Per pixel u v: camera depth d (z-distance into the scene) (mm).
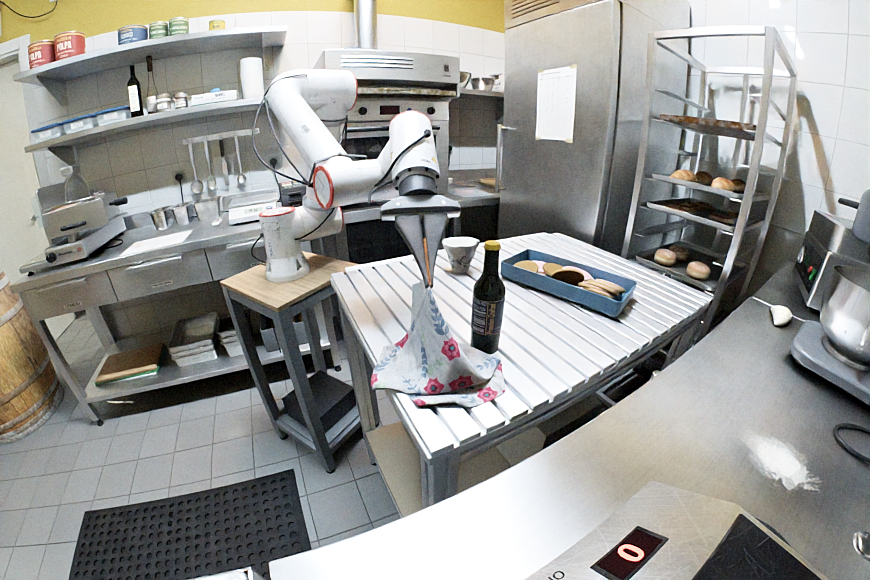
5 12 645
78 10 879
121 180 1359
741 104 905
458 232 1763
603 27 875
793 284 728
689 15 989
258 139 1643
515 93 1364
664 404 393
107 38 1025
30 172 1774
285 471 1172
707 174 995
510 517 278
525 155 1420
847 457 231
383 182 589
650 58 817
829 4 487
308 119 601
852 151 611
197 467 1130
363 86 1323
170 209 1363
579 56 1005
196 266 1214
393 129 539
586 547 206
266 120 1620
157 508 910
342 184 535
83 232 1027
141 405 1403
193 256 1193
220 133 1527
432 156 512
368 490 1124
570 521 266
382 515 1029
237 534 892
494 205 2543
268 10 1365
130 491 952
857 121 564
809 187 794
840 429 272
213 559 789
